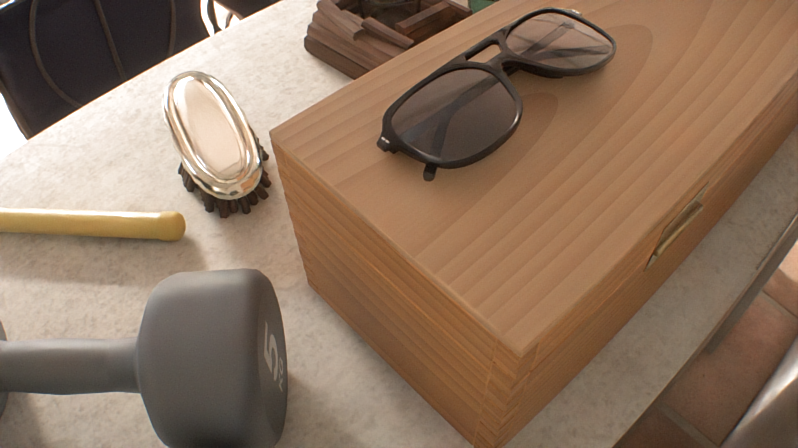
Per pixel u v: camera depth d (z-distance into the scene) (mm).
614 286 275
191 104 472
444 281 246
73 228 426
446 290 246
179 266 421
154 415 281
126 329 391
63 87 1106
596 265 247
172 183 468
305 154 290
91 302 404
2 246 436
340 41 519
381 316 328
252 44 574
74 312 399
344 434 346
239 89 533
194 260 423
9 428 346
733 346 1315
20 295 408
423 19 504
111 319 395
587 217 262
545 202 268
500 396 265
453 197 271
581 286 242
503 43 304
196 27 1247
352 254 307
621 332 379
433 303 263
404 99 289
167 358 278
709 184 306
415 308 283
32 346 315
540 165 281
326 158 288
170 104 476
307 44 550
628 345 373
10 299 406
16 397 359
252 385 281
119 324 393
